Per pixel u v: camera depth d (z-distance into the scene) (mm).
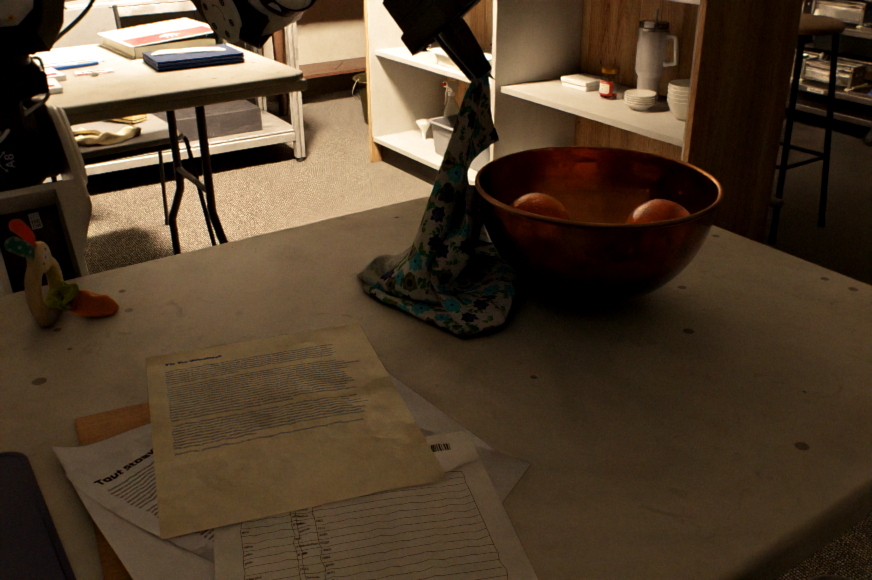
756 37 2325
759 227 2666
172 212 2624
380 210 1203
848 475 665
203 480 657
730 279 993
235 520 615
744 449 697
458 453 693
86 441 705
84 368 818
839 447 698
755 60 2358
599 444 705
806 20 2837
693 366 817
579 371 810
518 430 724
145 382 795
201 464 675
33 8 1019
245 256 1060
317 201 3406
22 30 1022
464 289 936
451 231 921
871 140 4062
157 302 946
